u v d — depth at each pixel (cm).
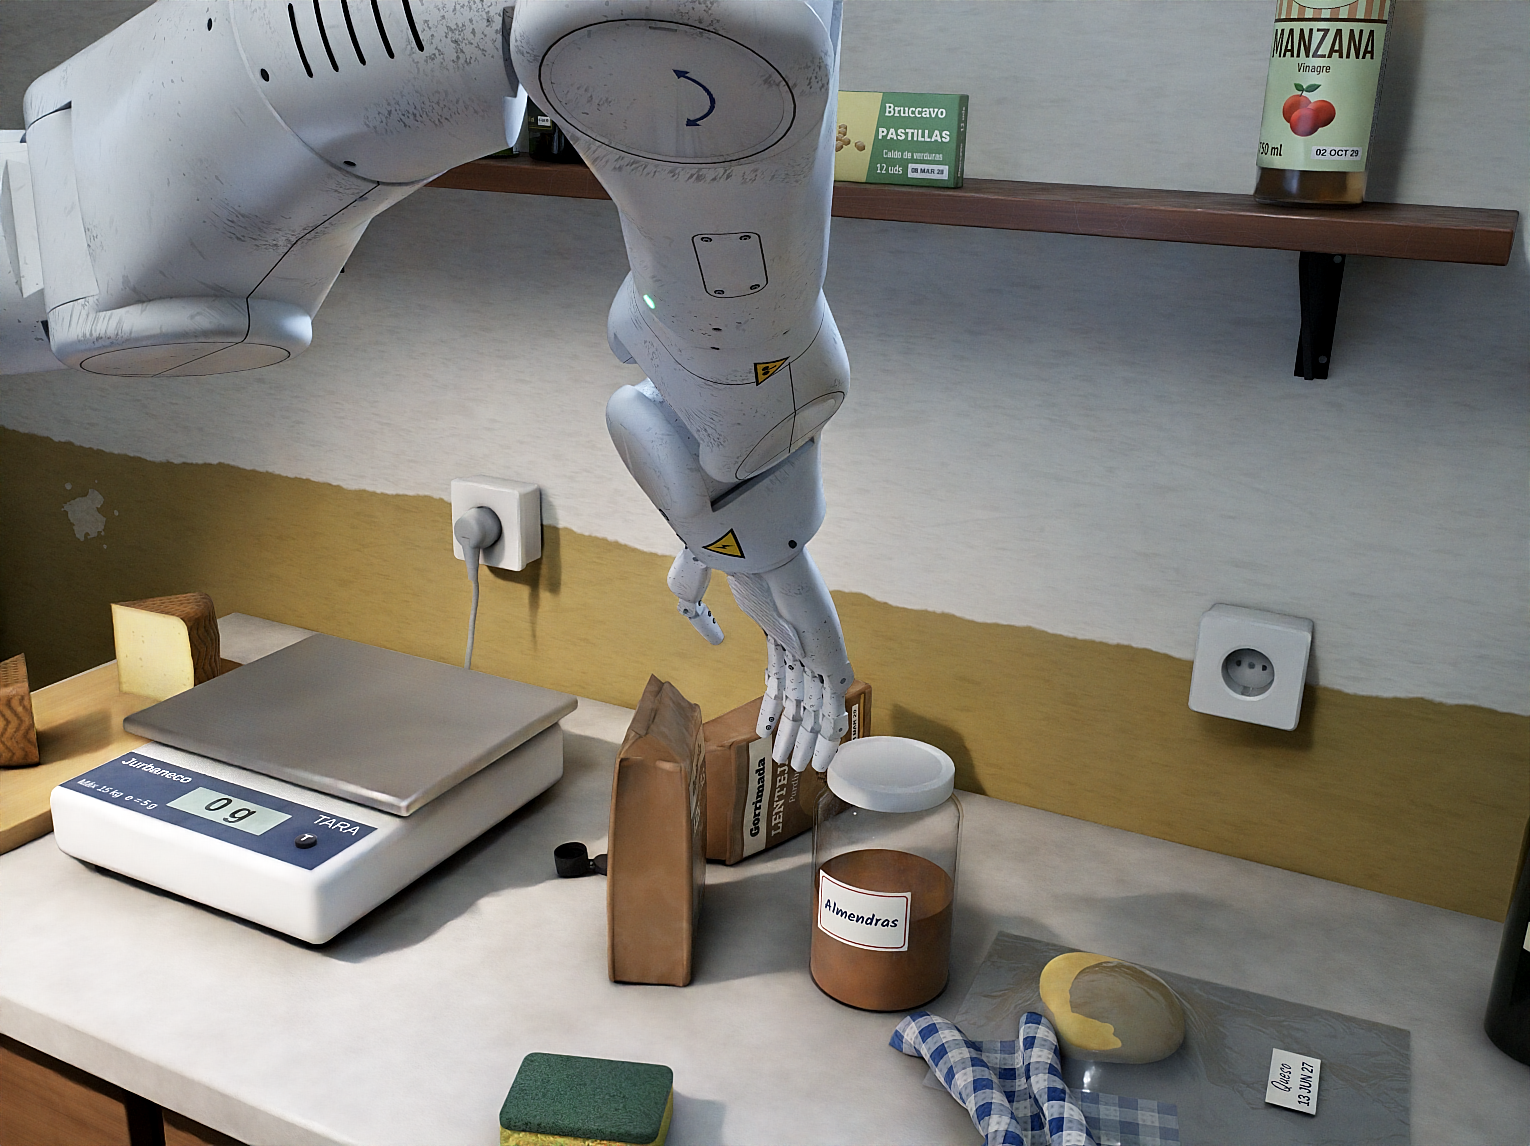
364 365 153.8
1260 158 98.5
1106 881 119.2
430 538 156.3
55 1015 99.2
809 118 40.4
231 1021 98.8
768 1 36.7
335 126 44.1
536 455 146.8
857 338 127.5
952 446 126.2
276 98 44.1
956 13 115.7
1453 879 117.1
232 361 57.9
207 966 104.7
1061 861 122.1
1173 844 125.3
